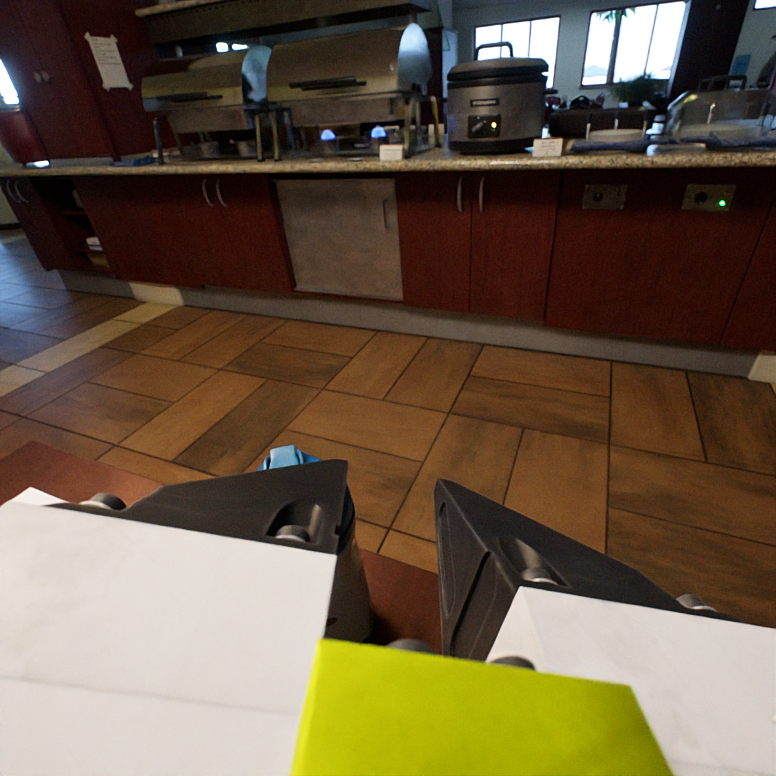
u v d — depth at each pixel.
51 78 2.249
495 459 1.553
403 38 1.626
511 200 1.781
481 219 1.867
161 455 1.689
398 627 0.349
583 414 1.732
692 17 5.227
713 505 1.327
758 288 1.633
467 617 0.081
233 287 2.641
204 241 2.534
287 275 2.436
